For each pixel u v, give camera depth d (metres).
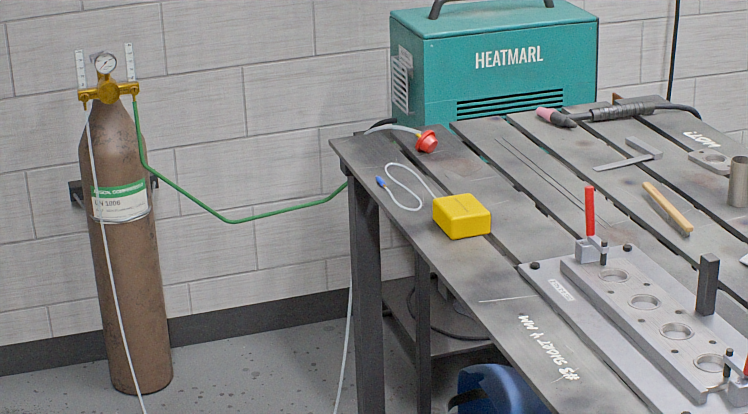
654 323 1.573
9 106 2.941
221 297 3.343
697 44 3.533
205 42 3.047
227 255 3.300
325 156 3.281
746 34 3.578
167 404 3.082
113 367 3.104
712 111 3.645
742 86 3.647
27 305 3.161
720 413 1.383
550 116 2.363
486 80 2.812
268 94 3.158
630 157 2.207
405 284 3.313
